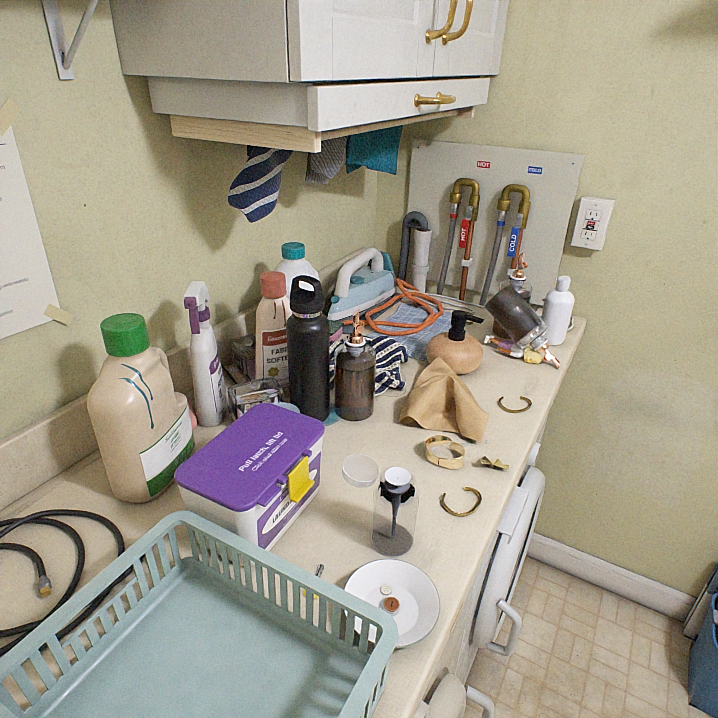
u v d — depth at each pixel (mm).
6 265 685
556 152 1229
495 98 1257
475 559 700
